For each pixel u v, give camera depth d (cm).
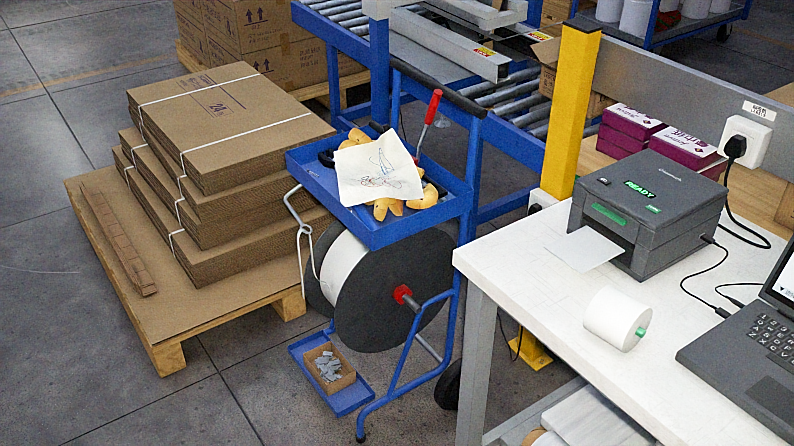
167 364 221.1
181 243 238.7
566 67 169.4
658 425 106.3
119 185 288.8
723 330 118.2
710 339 116.5
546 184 190.6
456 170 326.5
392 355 230.4
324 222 253.5
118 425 207.8
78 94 396.9
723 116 146.3
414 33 271.3
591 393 188.0
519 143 213.8
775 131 137.8
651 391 110.5
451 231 287.0
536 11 288.1
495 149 342.6
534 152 209.3
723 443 102.4
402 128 346.7
